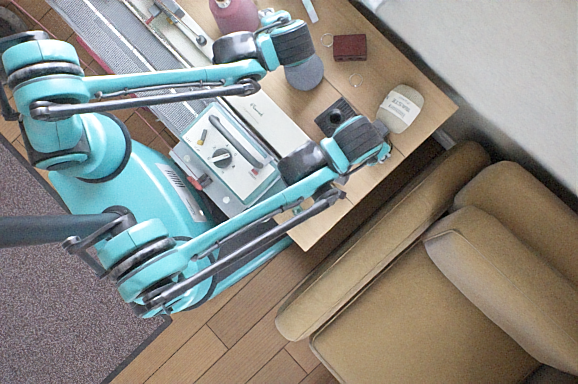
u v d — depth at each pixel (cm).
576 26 72.8
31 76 85.7
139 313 114.6
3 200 239.5
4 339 238.1
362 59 143.1
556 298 126.5
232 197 142.0
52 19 237.8
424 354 169.5
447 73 135.1
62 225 110.8
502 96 116.7
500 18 88.0
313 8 139.6
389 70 143.4
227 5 134.8
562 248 130.4
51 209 235.9
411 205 153.7
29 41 88.6
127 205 137.7
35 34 88.8
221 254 199.0
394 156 142.8
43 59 85.8
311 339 177.3
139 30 148.5
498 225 129.4
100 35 150.2
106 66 149.4
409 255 171.0
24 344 236.6
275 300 220.2
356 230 215.4
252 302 221.7
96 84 91.0
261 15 124.0
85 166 129.0
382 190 214.1
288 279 219.5
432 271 168.3
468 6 93.9
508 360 165.3
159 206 136.4
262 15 122.0
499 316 149.3
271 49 104.2
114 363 230.0
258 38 103.8
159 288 78.8
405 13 124.0
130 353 229.0
